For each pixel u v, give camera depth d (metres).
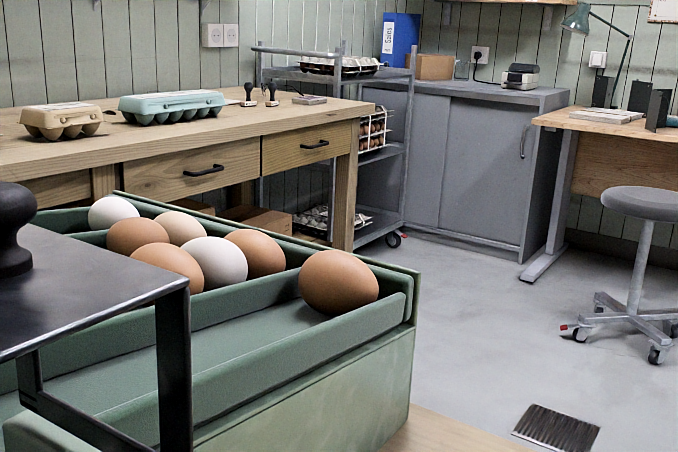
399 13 3.311
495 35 3.386
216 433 0.312
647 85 2.842
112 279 0.161
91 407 0.308
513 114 3.036
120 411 0.262
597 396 2.062
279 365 0.350
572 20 2.847
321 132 2.177
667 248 3.171
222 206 2.761
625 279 3.029
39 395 0.214
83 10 2.033
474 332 2.441
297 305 0.491
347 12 3.252
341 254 0.468
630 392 2.095
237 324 0.437
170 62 2.366
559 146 3.292
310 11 2.997
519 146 3.055
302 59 2.793
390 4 3.586
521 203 3.112
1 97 1.872
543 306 2.696
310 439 0.392
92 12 2.060
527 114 3.001
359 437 0.450
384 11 3.546
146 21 2.240
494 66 3.428
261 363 0.335
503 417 1.928
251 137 1.881
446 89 3.150
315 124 2.085
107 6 2.101
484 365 2.212
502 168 3.124
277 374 0.350
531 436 1.840
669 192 2.327
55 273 0.162
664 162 2.941
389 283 0.480
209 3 2.466
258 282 0.459
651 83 2.823
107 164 1.444
